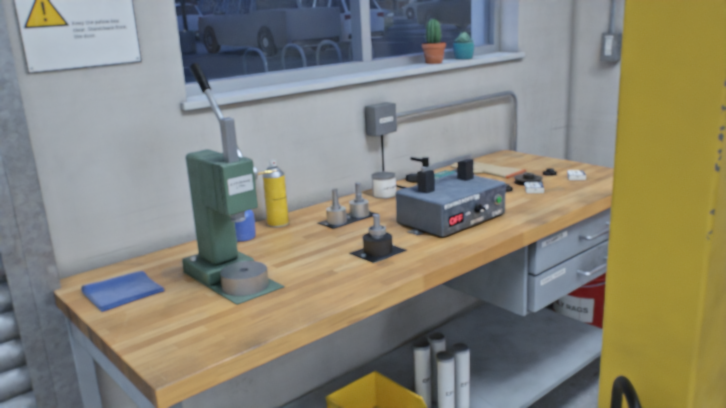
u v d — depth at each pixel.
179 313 1.432
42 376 1.606
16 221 1.498
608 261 0.471
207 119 1.855
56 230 1.642
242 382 2.120
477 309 2.756
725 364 0.479
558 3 2.845
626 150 0.440
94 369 1.681
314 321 1.366
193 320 1.397
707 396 0.466
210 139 1.874
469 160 1.939
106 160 1.690
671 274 0.436
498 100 2.704
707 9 0.381
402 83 2.327
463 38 2.519
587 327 2.565
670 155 0.418
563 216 1.929
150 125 1.749
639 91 0.424
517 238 1.794
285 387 2.246
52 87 1.571
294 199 2.113
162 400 1.162
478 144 2.674
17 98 1.449
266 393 2.195
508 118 2.772
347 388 2.033
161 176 1.798
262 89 1.976
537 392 2.168
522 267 1.927
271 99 1.982
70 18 1.563
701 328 0.432
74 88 1.604
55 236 1.644
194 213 1.587
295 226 1.947
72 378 1.657
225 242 1.573
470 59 2.544
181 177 1.838
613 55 2.780
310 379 2.315
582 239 2.059
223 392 2.078
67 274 1.682
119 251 1.761
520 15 2.689
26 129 1.474
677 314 0.440
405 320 2.590
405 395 2.005
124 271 1.678
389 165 2.364
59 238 1.651
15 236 1.503
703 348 0.442
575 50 2.962
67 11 1.556
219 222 1.551
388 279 1.550
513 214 1.954
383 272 1.590
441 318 2.739
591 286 2.755
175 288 1.560
